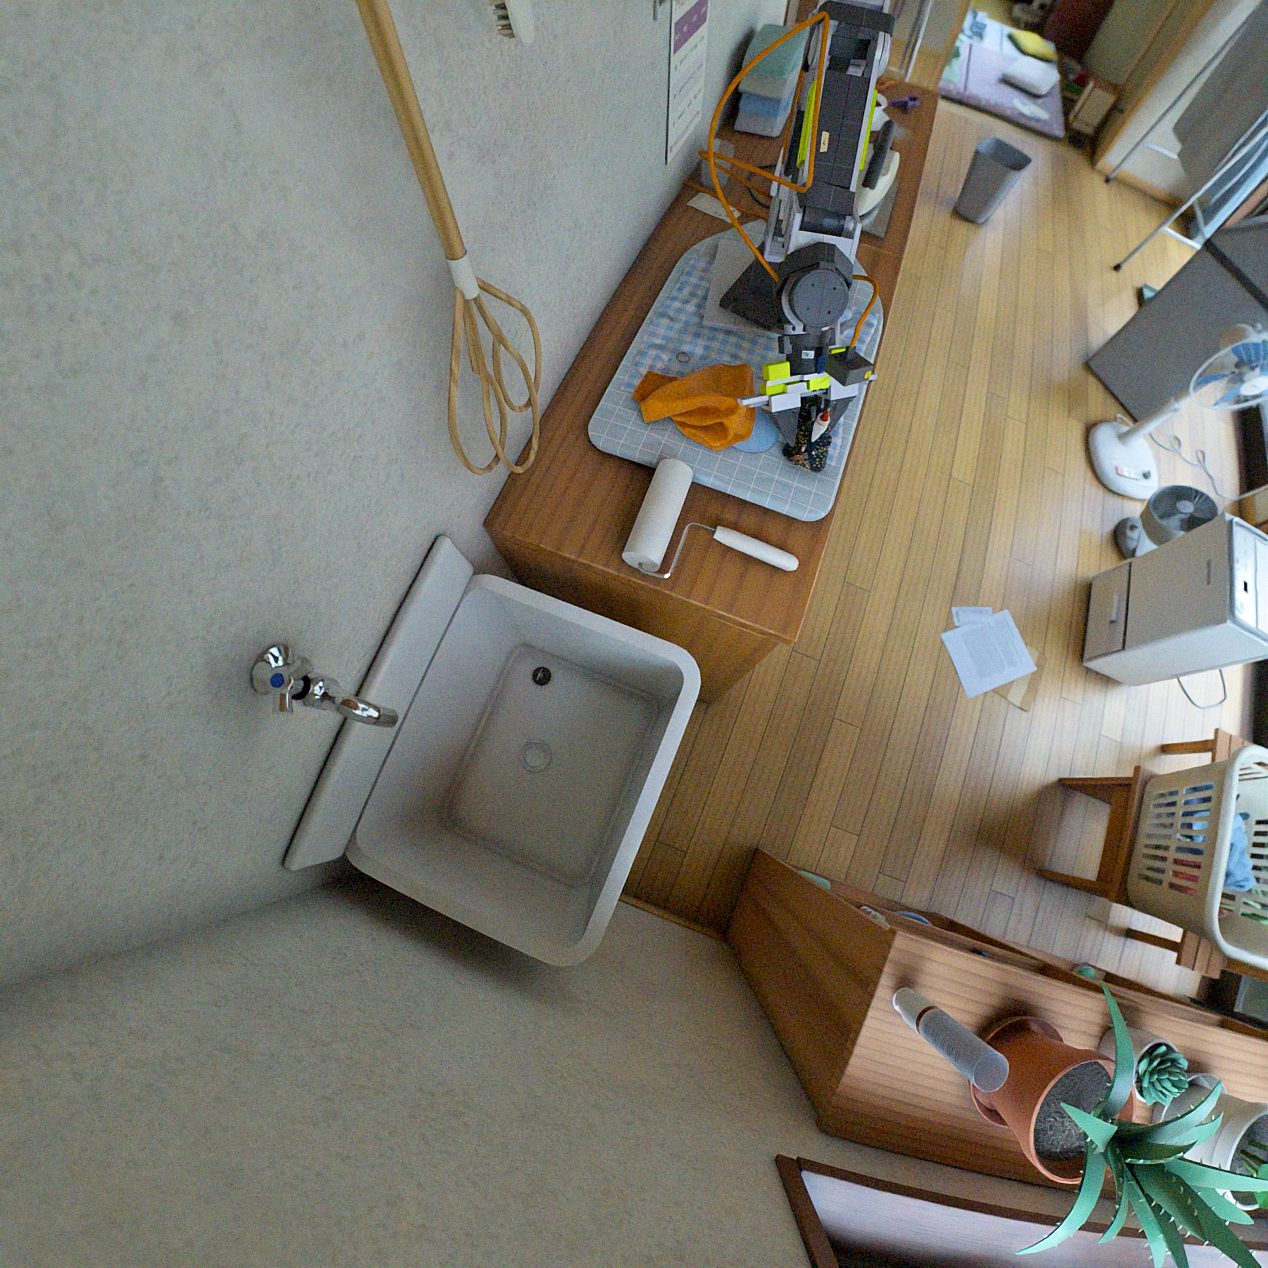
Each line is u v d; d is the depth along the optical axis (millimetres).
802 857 1324
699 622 782
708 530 700
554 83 444
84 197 171
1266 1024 969
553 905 749
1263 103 1100
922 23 1476
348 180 304
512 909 679
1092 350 1731
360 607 541
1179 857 875
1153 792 1013
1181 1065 420
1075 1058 406
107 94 155
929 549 1525
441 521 636
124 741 310
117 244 196
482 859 817
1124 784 1113
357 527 487
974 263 1841
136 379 238
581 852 884
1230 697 1385
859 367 540
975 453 1608
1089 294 1812
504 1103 397
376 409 444
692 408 719
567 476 761
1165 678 1255
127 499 261
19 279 163
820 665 1446
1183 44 1385
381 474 490
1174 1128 309
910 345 1723
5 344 169
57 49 128
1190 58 1418
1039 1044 460
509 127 422
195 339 261
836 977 659
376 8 207
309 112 251
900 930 558
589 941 619
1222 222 1802
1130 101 1806
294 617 447
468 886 693
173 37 164
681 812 1360
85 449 226
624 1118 435
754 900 1165
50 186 156
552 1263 255
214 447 306
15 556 209
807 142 453
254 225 260
